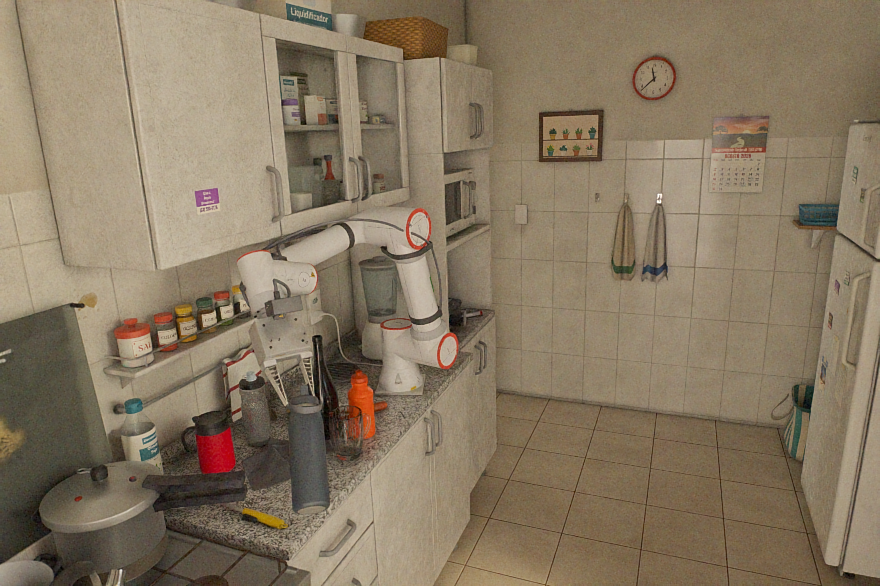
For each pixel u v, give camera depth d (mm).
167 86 1167
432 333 1839
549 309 3744
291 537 1289
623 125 3308
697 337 3448
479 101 2452
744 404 3442
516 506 2801
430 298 1800
